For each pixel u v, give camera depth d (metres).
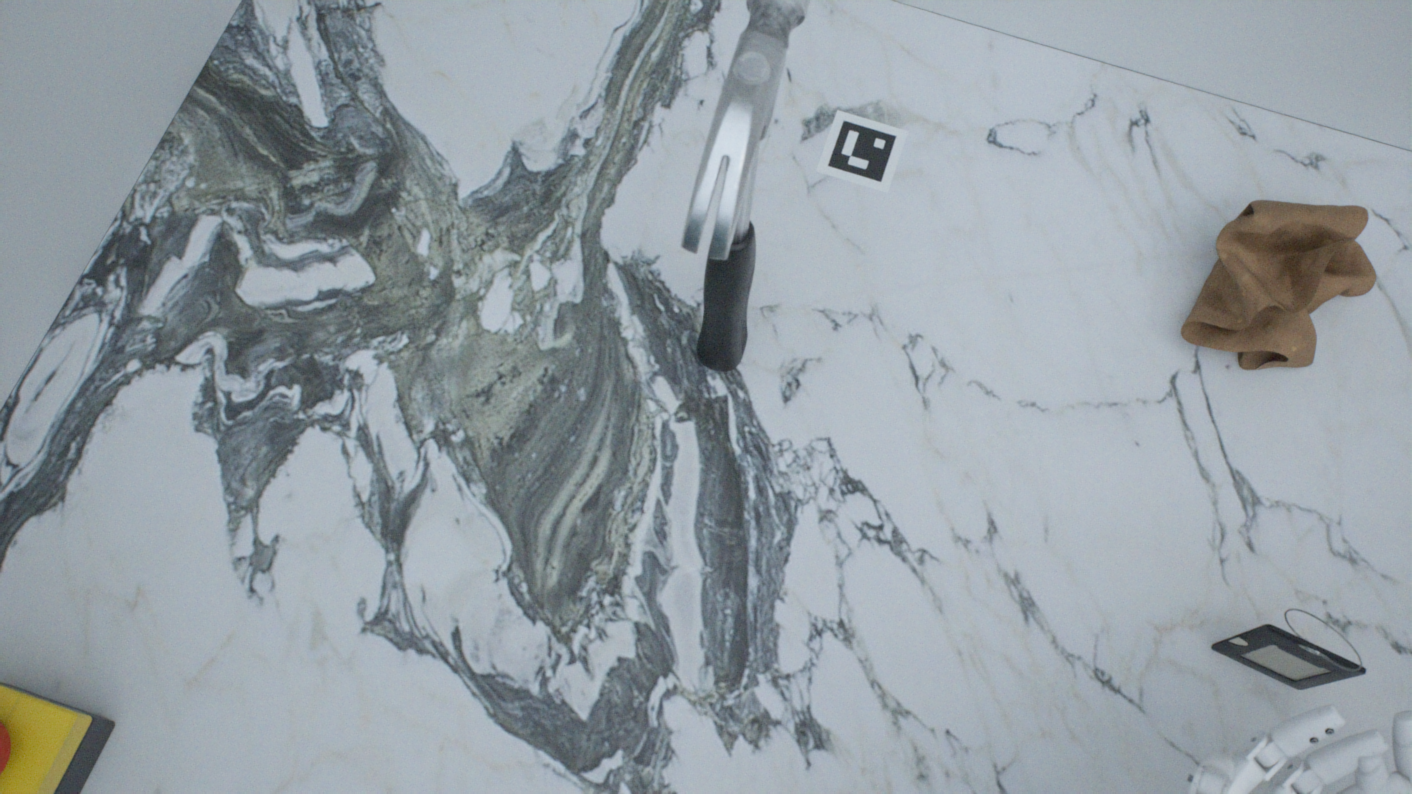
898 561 0.798
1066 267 0.874
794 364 0.842
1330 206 0.836
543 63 0.917
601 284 0.858
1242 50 0.876
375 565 0.787
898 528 0.806
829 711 0.765
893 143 0.903
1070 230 0.884
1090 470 0.823
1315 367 0.854
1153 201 0.894
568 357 0.839
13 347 0.805
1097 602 0.794
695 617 0.782
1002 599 0.792
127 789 0.739
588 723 0.758
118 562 0.783
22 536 0.787
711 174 0.536
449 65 0.914
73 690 0.756
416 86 0.907
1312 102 0.900
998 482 0.818
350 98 0.902
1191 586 0.799
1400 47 0.829
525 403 0.827
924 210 0.886
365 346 0.837
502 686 0.764
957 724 0.765
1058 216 0.887
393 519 0.797
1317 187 0.901
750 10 0.568
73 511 0.793
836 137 0.904
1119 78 0.928
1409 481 0.828
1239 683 0.780
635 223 0.875
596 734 0.756
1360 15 0.816
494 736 0.754
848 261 0.870
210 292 0.847
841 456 0.821
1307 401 0.845
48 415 0.814
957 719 0.766
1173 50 0.898
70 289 0.841
